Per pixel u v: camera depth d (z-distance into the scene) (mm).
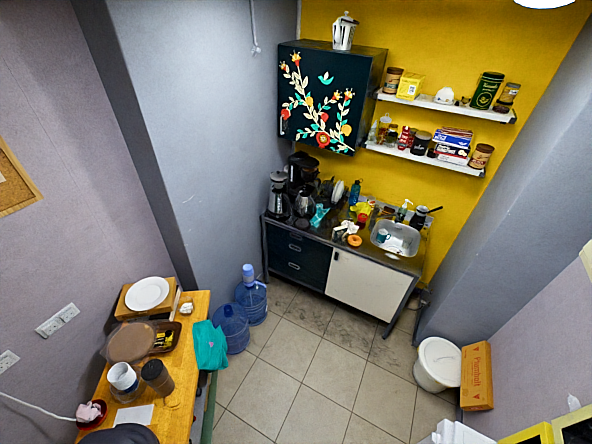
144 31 979
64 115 1003
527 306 1596
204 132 1408
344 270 2087
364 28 1690
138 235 1478
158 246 1637
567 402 1097
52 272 1146
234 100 1535
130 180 1328
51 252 1117
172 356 1306
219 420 1853
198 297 1562
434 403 1995
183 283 1911
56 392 1348
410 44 1629
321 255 2145
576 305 1234
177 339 1325
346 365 2170
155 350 1313
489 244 1510
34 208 1015
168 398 1173
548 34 1353
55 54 924
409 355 2256
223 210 1795
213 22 1233
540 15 1330
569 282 1330
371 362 2198
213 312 2135
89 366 1475
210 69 1307
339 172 2364
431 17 1517
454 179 1953
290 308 2538
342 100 1639
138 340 1274
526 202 1306
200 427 1435
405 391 2046
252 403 1939
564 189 1207
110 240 1338
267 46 1639
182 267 1758
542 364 1309
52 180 1037
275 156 2202
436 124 1807
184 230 1518
